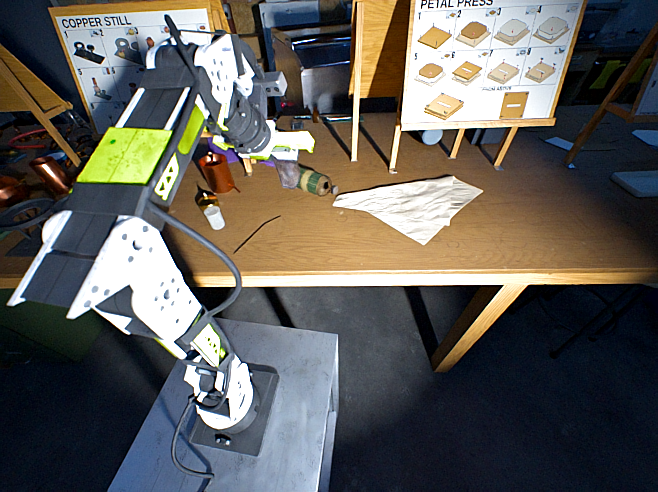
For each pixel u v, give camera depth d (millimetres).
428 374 1313
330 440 1033
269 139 430
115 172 225
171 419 525
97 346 1488
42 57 2428
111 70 751
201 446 492
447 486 1028
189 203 915
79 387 1340
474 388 1261
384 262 695
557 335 1421
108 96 779
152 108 256
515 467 1058
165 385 569
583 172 945
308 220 826
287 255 727
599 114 855
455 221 794
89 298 188
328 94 1481
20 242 804
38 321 1229
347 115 1411
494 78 727
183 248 763
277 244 758
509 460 1074
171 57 271
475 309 911
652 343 1371
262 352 610
